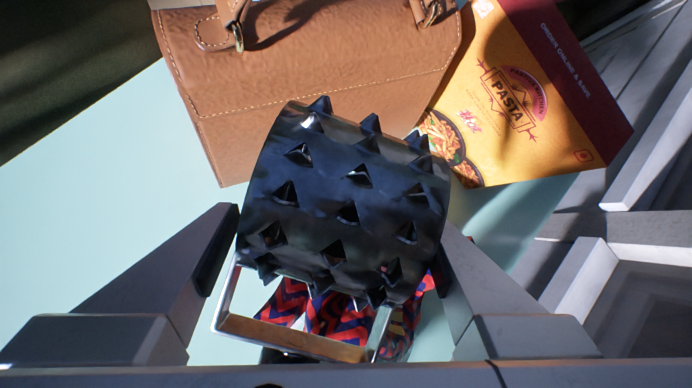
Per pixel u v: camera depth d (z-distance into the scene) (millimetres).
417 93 311
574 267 532
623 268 530
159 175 350
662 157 608
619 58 1082
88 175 329
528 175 361
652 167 596
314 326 301
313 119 80
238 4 156
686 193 550
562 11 1735
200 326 352
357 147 84
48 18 978
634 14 1270
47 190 317
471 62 311
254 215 77
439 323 451
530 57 262
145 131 348
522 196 518
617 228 551
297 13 208
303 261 84
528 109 299
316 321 308
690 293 448
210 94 202
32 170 314
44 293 310
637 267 513
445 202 84
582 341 62
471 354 66
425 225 81
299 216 77
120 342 53
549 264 611
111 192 334
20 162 311
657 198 586
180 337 66
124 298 63
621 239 528
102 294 63
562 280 530
